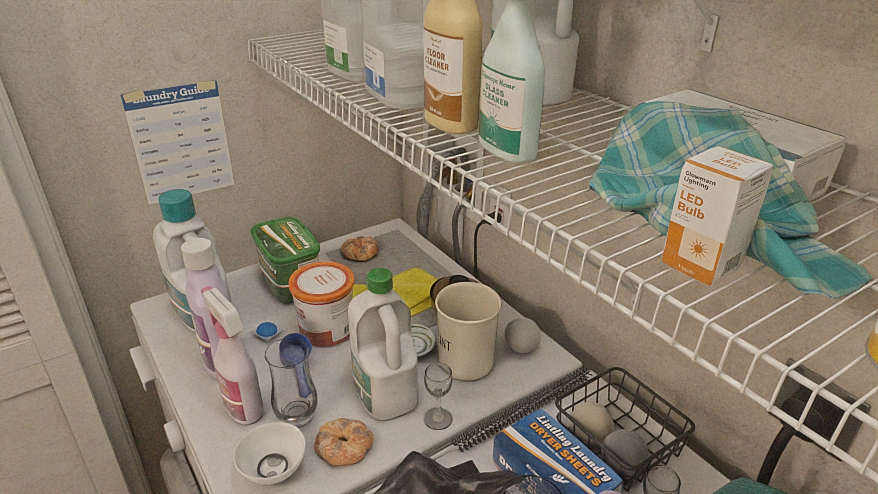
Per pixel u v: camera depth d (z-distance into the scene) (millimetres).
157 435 1787
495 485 901
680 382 1187
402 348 1079
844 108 815
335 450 1017
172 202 1187
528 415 1034
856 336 890
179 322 1325
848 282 647
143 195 1465
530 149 871
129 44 1312
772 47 866
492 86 860
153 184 1465
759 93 899
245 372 1038
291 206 1698
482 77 882
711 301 1073
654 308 1185
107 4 1261
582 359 1410
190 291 1109
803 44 833
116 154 1392
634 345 1259
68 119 1311
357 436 1036
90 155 1364
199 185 1527
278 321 1329
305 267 1272
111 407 1587
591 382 1090
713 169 597
